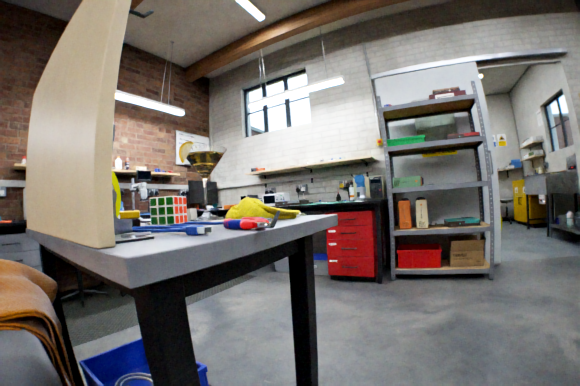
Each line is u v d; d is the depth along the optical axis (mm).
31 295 293
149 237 260
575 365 519
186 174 3492
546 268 1540
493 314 1135
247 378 939
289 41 3091
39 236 387
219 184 3856
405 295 1703
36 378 143
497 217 1964
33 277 418
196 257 213
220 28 2689
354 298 1790
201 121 3791
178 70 3398
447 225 1929
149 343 213
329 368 978
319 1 2320
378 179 2378
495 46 1917
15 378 127
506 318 1049
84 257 211
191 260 208
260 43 2792
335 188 2912
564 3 1392
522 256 2010
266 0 2279
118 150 2606
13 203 1607
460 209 2159
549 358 629
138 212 500
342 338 1233
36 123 442
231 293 2097
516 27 1760
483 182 1707
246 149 3581
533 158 3544
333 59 2888
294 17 2535
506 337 887
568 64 1504
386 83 2512
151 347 211
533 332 839
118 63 208
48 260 569
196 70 3371
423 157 2345
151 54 2975
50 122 327
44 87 415
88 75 217
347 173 2797
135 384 646
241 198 3151
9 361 136
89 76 215
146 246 207
